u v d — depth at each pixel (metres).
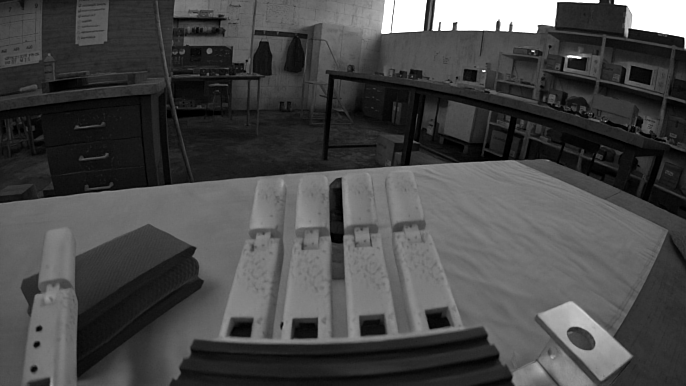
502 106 1.324
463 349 0.062
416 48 5.829
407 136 1.970
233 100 5.800
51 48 1.122
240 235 0.228
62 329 0.061
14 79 1.044
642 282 0.200
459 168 0.470
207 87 4.827
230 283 0.175
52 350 0.054
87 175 0.983
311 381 0.056
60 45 1.149
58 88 0.893
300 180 0.138
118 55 1.371
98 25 1.234
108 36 1.294
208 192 0.291
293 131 4.370
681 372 0.106
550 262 0.229
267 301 0.093
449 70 5.157
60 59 1.179
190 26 4.796
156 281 0.133
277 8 5.461
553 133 3.336
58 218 0.197
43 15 1.019
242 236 0.227
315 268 0.104
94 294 0.104
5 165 2.062
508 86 4.146
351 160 3.281
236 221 0.247
